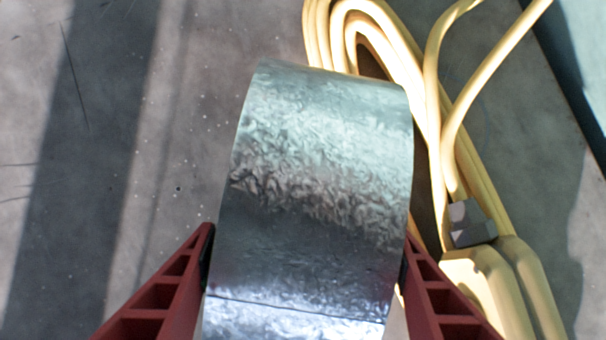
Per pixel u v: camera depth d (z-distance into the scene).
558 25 0.445
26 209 0.412
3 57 0.425
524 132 0.429
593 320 0.413
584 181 0.425
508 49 0.362
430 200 0.421
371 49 0.424
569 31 0.434
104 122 0.421
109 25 0.430
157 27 0.431
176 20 0.432
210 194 0.417
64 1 0.432
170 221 0.414
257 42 0.432
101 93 0.424
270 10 0.435
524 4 0.481
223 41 0.431
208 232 0.160
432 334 0.118
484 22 0.438
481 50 0.435
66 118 0.421
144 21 0.431
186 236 0.413
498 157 0.426
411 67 0.385
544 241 0.419
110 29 0.430
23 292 0.405
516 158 0.426
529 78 0.434
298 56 0.431
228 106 0.425
